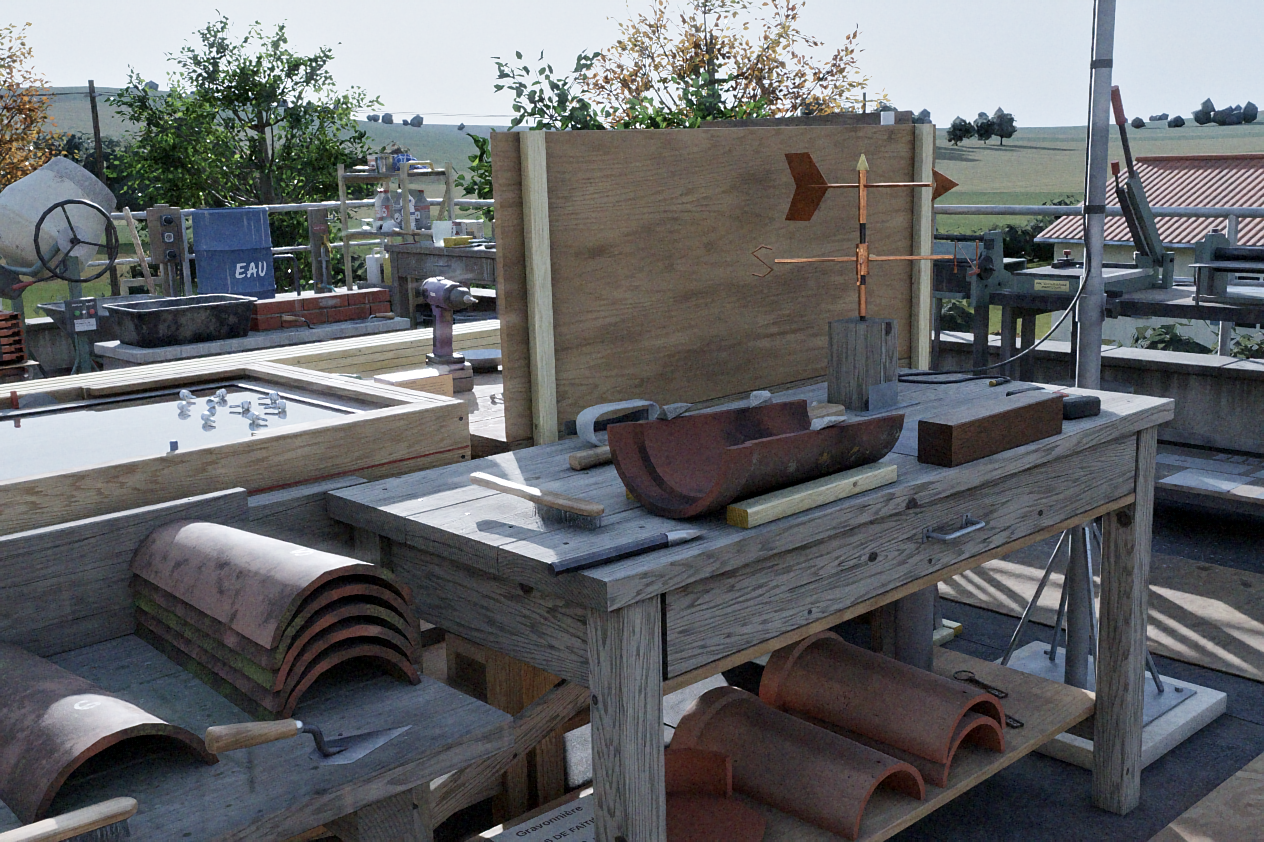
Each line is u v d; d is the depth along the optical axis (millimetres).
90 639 1809
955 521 2148
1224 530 4621
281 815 1343
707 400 2786
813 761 2312
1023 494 2284
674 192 2636
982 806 2762
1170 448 4904
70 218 6620
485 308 8266
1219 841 2591
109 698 1471
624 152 2531
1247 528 4637
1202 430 5060
